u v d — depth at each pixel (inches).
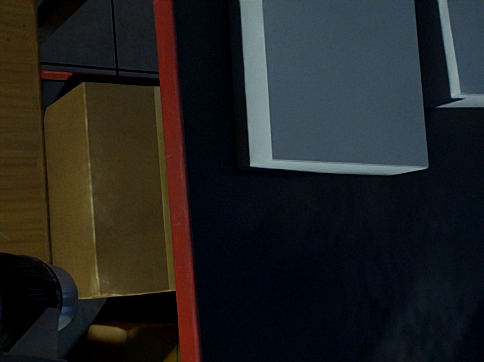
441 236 27.68
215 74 22.54
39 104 18.40
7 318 9.56
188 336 20.21
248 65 22.06
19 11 18.40
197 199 21.58
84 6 54.67
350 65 23.26
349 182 25.26
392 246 26.08
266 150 21.18
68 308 11.98
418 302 26.49
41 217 18.06
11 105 17.98
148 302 46.42
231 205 22.26
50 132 41.98
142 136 38.88
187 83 21.90
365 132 23.27
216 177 22.07
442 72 26.67
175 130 20.58
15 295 9.76
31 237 17.85
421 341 26.33
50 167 42.13
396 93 24.35
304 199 23.98
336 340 24.01
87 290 37.52
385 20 24.50
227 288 21.79
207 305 21.32
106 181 37.41
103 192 37.26
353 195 25.29
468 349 27.76
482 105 29.60
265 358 22.27
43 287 10.71
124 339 38.68
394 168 24.40
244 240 22.38
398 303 25.89
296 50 22.00
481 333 28.32
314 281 23.78
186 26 22.14
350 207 25.13
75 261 38.91
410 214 26.84
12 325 9.74
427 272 26.98
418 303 26.49
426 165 24.77
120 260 37.23
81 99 37.57
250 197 22.72
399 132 24.19
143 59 57.02
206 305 21.30
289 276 23.21
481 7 27.42
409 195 26.94
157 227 38.71
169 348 39.92
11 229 17.59
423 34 27.30
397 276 26.04
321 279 23.96
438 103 27.40
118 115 38.22
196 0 22.48
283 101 21.45
